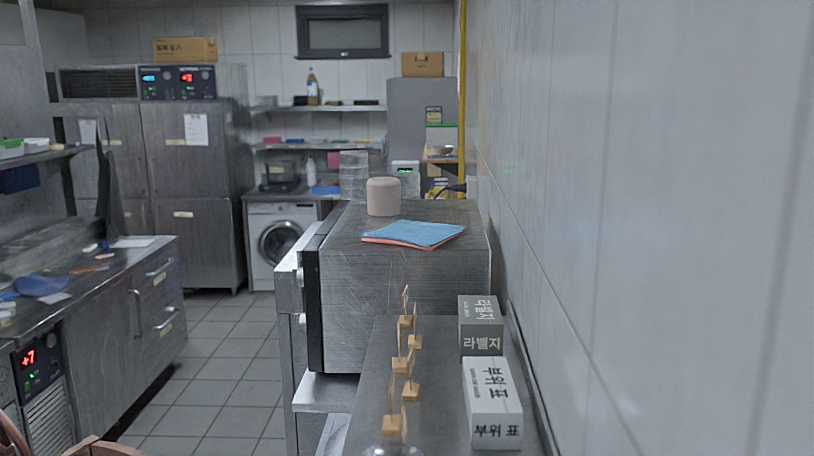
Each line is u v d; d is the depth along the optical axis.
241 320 4.643
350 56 5.211
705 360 0.293
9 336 2.346
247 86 5.308
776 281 0.232
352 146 5.184
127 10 5.245
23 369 2.418
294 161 5.508
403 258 1.128
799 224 0.217
